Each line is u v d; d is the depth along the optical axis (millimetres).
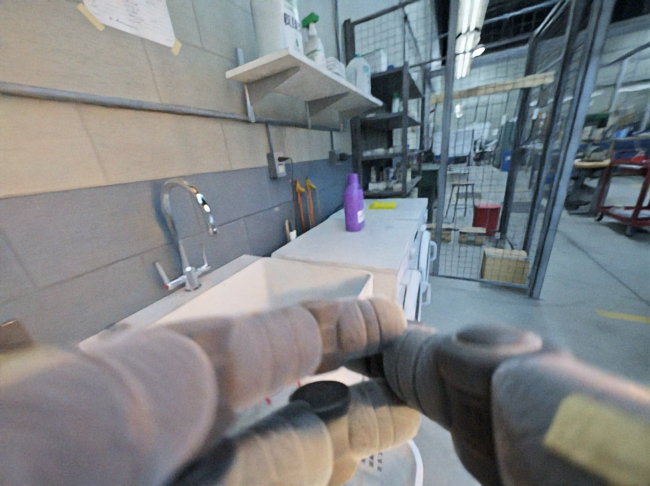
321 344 69
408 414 75
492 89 1506
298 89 1055
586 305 1675
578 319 1558
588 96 1310
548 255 1658
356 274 766
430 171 3152
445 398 58
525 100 2387
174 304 681
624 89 9640
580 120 1357
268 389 57
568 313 1620
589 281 1935
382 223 1266
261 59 745
